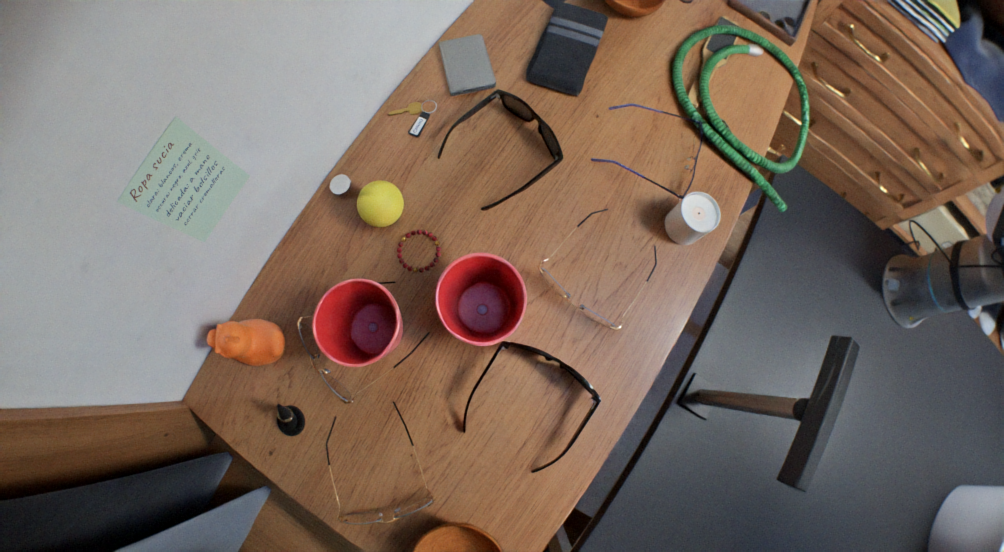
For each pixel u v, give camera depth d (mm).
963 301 511
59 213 285
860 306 705
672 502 666
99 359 406
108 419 433
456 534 538
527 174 636
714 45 657
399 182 644
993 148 581
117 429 456
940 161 762
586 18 663
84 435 399
